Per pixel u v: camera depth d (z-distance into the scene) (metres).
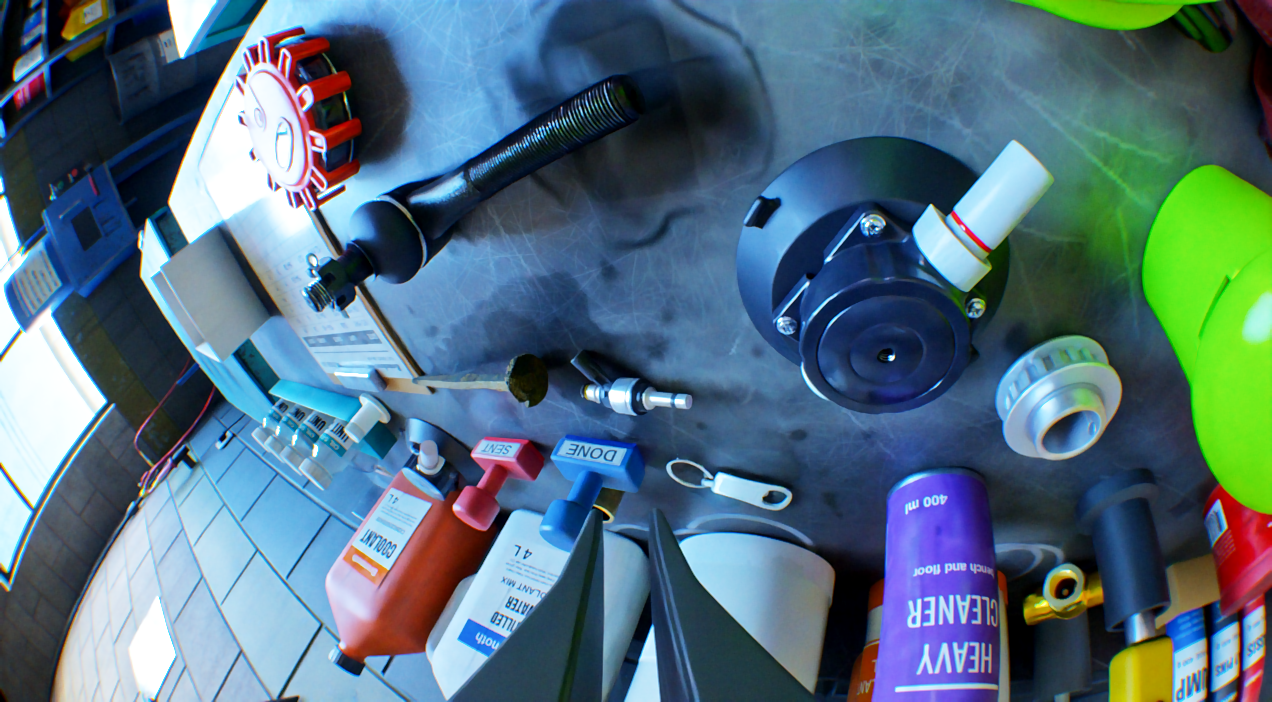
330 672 0.457
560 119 0.129
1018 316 0.135
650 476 0.308
